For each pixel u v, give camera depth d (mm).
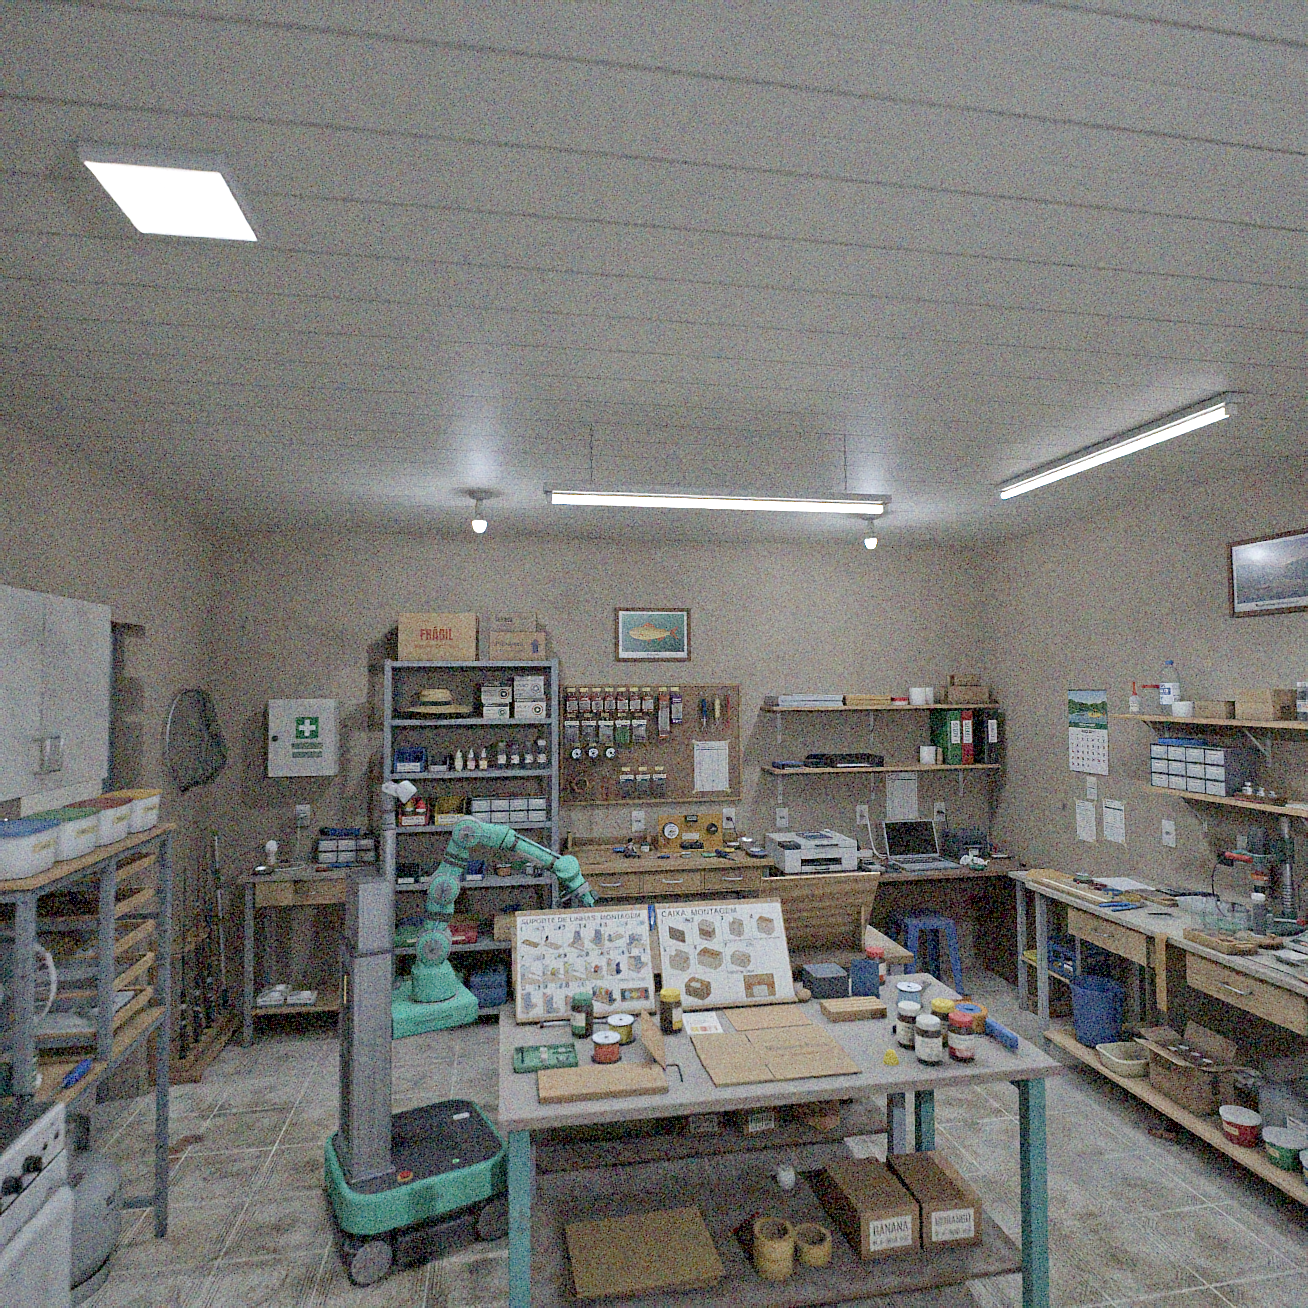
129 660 3713
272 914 4554
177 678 4099
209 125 1275
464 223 1559
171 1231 2726
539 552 4904
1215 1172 3010
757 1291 2152
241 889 4533
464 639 4445
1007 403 2594
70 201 1470
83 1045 2341
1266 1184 2931
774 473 3453
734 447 3067
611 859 4517
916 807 5239
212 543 4588
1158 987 3095
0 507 2647
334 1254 2617
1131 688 4101
